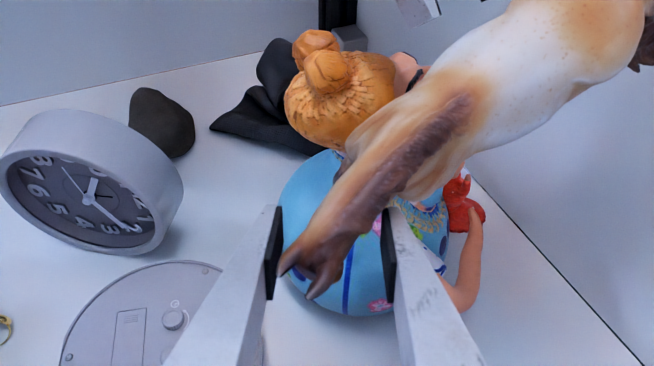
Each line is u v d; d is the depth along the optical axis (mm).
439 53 487
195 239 435
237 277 131
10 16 511
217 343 109
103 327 331
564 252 401
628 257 343
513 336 373
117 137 346
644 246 328
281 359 358
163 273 362
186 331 113
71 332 329
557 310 389
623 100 311
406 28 532
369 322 380
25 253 423
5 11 506
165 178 369
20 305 388
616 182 334
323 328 376
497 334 374
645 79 294
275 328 376
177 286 355
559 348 366
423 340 110
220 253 425
